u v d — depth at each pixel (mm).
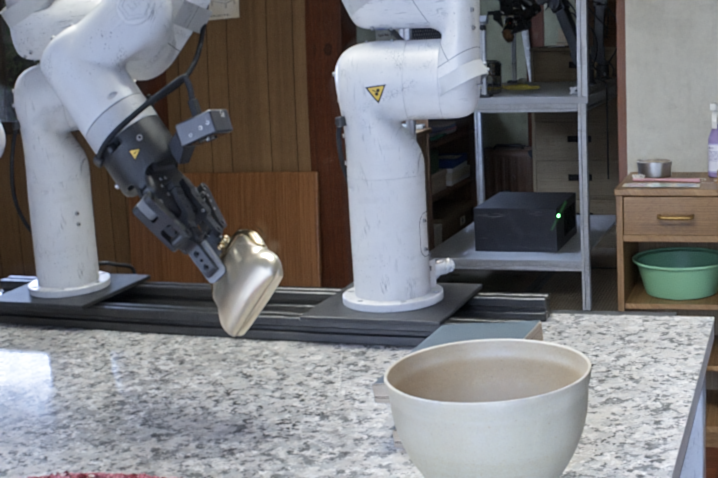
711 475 2929
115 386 1100
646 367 1190
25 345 1238
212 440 961
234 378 1141
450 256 4595
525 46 6071
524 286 5034
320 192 3438
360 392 1106
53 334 1290
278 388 1112
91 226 1381
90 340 1268
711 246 3330
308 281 3439
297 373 1163
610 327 1345
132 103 985
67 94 968
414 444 797
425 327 1258
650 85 3310
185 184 1018
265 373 1160
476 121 5466
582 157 4424
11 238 3615
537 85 5145
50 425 974
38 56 1273
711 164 3173
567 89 4811
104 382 1111
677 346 1265
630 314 1414
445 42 1245
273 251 3443
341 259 3475
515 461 788
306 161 3432
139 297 1437
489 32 6125
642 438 987
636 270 3309
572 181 5791
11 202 3586
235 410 1043
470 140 6177
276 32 3359
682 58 3285
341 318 1253
